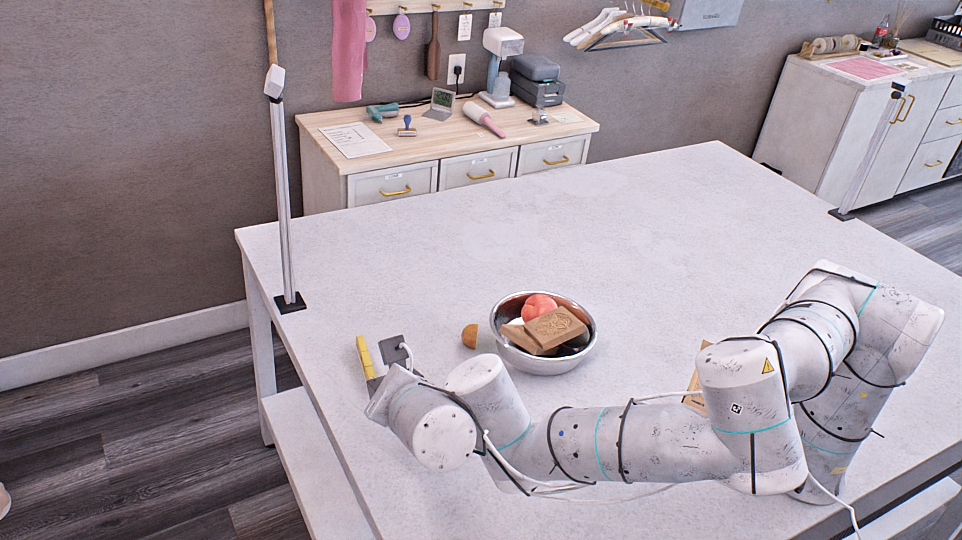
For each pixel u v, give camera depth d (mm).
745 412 847
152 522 2005
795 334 929
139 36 2004
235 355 2591
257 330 1974
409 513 1177
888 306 1088
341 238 1846
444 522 1169
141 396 2386
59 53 1927
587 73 2949
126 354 2515
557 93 2615
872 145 2077
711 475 897
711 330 1670
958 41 4076
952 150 4114
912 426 1467
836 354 957
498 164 2404
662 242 1985
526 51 2727
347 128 2300
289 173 2479
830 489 1270
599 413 989
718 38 3249
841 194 3709
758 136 3829
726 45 3303
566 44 2810
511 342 1545
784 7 3371
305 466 1927
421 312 1622
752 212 2187
